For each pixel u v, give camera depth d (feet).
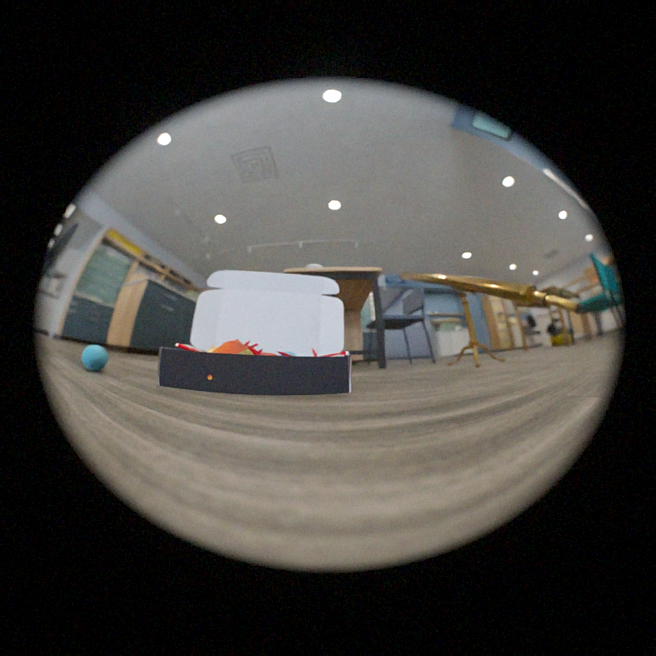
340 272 3.577
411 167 4.437
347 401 0.691
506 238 7.387
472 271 12.545
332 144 3.677
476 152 2.695
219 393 0.704
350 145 3.701
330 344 1.676
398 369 2.617
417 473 0.165
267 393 0.778
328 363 0.903
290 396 0.782
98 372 0.497
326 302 1.779
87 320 3.515
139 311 3.410
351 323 6.208
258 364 0.809
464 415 0.364
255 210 7.117
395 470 0.184
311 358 0.888
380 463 0.210
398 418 0.434
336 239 10.005
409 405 0.560
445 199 5.853
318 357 0.899
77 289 3.143
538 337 10.708
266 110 1.863
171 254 9.533
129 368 0.918
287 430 0.365
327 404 0.644
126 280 6.000
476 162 3.194
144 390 0.480
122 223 4.740
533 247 7.205
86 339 3.432
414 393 0.759
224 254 10.794
